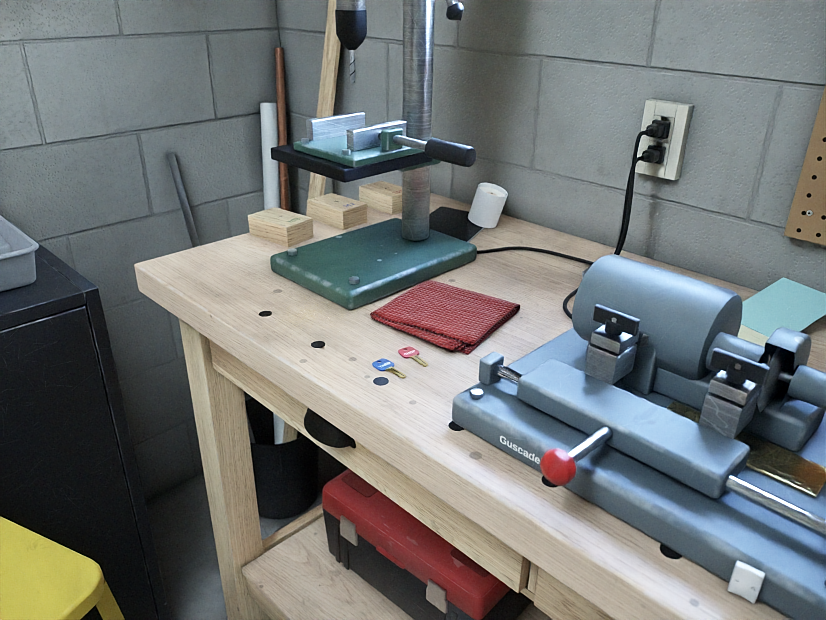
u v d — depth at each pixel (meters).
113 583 1.323
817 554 0.513
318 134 0.964
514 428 0.652
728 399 0.587
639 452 0.595
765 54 0.925
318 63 1.610
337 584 1.324
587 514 0.596
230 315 0.932
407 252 1.070
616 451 0.621
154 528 1.779
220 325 0.926
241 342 0.895
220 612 1.549
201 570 1.657
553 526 0.583
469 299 0.960
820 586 0.486
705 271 1.083
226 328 0.915
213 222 1.728
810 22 0.877
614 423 0.609
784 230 0.979
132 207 1.563
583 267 1.101
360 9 0.883
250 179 1.763
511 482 0.633
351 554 1.327
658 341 0.672
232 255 1.128
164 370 1.770
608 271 0.720
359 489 1.305
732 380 0.580
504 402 0.690
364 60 1.494
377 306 0.963
